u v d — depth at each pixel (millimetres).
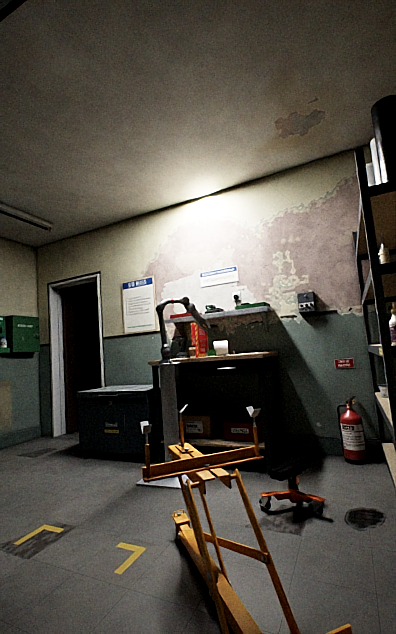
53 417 4175
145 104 2128
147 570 1411
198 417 2802
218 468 1261
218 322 3244
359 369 2661
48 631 1127
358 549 1446
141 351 3635
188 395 3339
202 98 2114
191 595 1245
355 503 1861
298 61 1893
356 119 2423
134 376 3655
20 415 4042
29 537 1756
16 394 4027
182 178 3051
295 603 1168
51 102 2054
